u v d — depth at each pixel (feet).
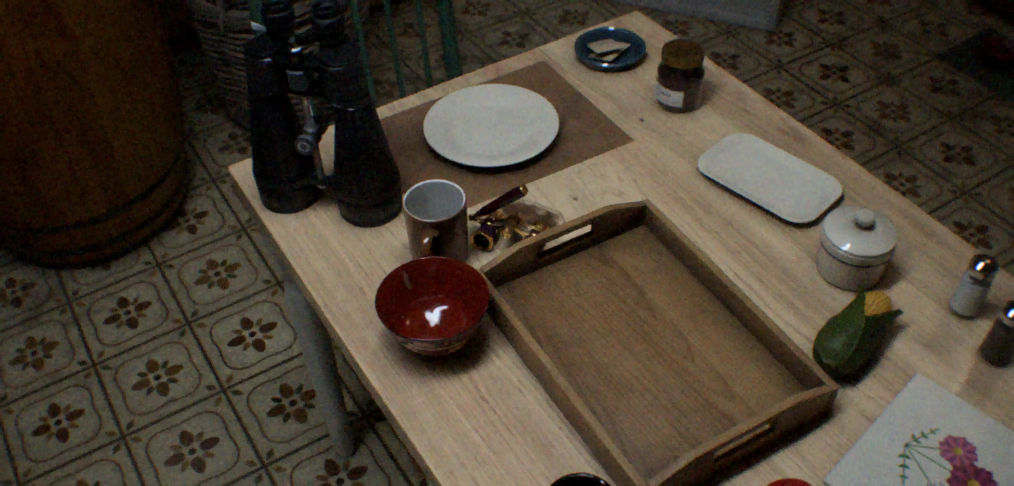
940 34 9.586
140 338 7.015
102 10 6.304
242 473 6.165
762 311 3.600
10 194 6.734
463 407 3.511
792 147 4.513
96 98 6.498
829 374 3.509
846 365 3.426
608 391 3.505
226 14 7.612
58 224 7.063
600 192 4.326
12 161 6.487
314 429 6.399
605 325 3.730
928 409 3.407
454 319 3.760
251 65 3.797
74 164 6.685
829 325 3.521
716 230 4.128
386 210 4.174
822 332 3.515
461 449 3.382
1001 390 3.471
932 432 3.336
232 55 7.857
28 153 6.468
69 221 7.069
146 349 6.938
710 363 3.580
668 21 9.862
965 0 10.060
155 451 6.301
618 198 4.293
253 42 3.817
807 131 4.596
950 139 8.370
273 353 6.878
